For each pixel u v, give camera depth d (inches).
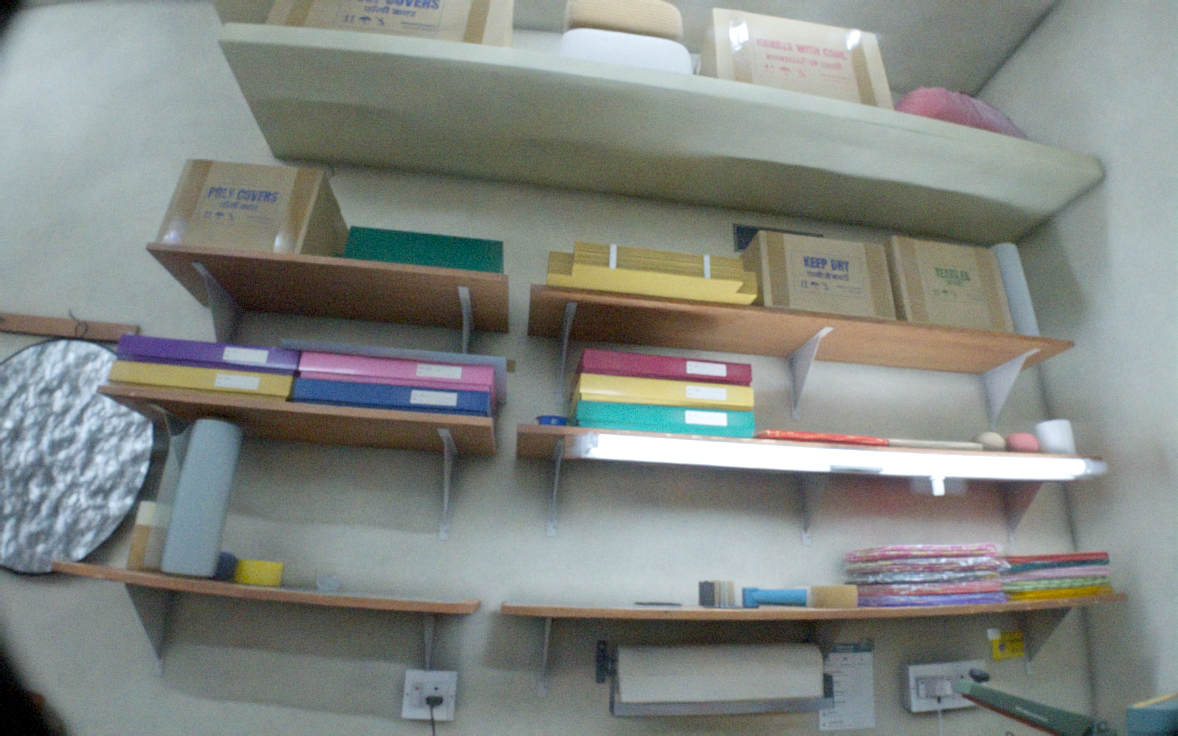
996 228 74.53
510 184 69.43
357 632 49.58
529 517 55.69
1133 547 55.71
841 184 68.04
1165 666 48.89
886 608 47.28
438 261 51.41
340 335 59.33
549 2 75.56
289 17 53.90
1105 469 60.60
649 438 49.47
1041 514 64.39
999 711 43.62
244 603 48.77
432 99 57.58
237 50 51.21
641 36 62.28
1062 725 43.11
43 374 50.96
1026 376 71.26
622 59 60.04
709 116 58.92
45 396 50.26
